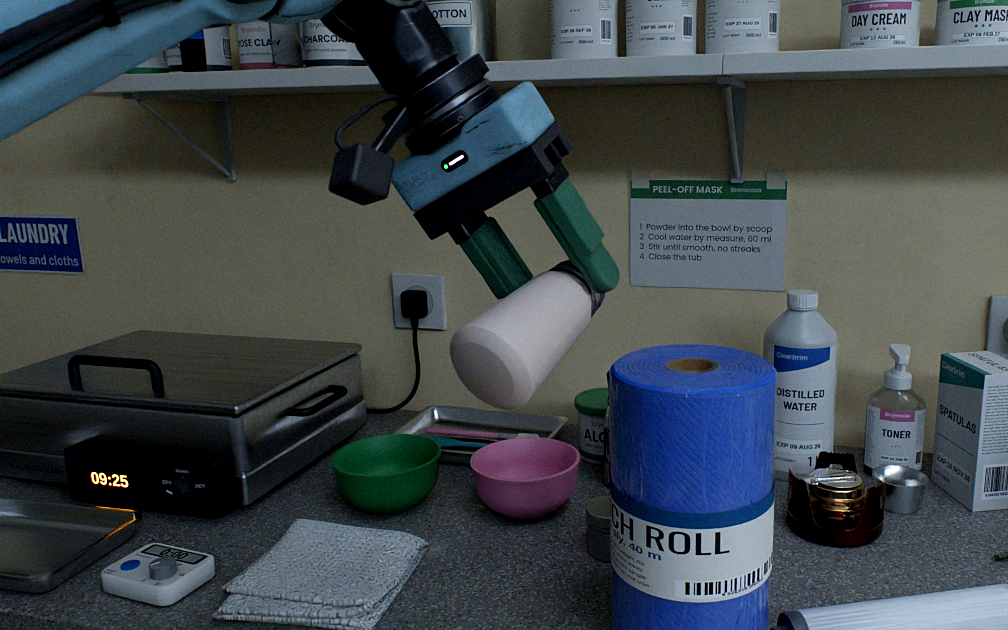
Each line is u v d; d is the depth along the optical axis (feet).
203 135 4.249
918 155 3.391
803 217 3.561
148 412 3.104
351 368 3.739
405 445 3.327
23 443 3.304
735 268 3.675
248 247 4.322
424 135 1.555
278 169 4.178
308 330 4.334
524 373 1.500
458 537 2.916
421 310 4.019
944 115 3.334
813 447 3.262
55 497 3.281
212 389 3.184
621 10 3.575
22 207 4.654
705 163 3.621
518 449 3.267
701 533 1.942
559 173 1.643
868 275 3.542
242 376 3.341
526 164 1.553
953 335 3.504
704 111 3.575
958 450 3.108
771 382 1.964
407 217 4.048
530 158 1.545
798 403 3.224
